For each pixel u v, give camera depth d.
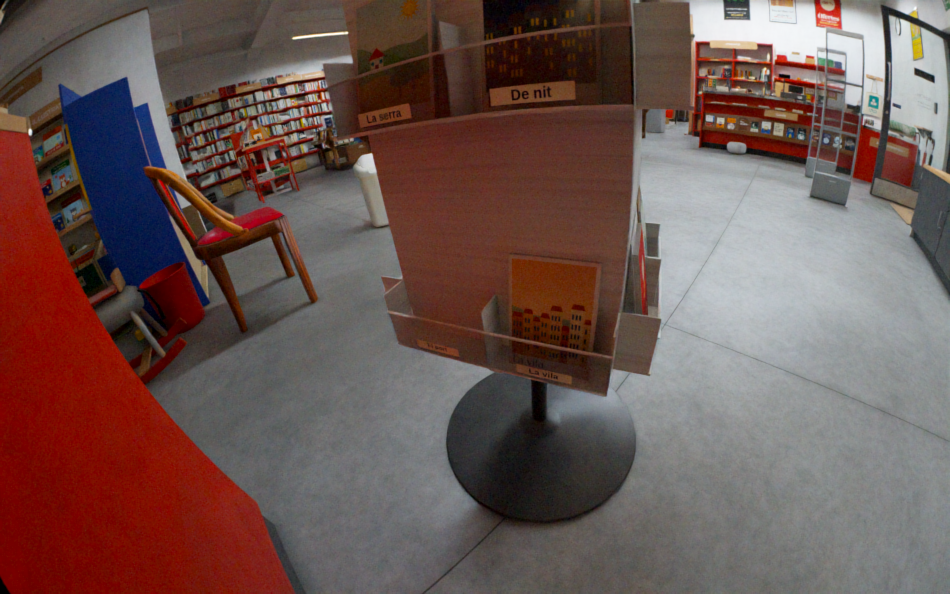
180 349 1.158
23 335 0.132
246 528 0.442
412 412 0.888
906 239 1.350
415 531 0.600
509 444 0.734
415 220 0.413
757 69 4.377
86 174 0.962
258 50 5.217
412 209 0.405
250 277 1.918
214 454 0.773
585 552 0.526
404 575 0.519
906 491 0.346
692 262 1.416
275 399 0.968
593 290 0.342
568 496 0.618
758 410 0.710
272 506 0.646
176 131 5.212
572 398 0.830
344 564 0.536
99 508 0.148
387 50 0.285
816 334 0.882
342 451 0.788
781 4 3.376
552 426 0.746
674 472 0.632
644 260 0.426
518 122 0.293
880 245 1.329
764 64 4.194
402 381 0.999
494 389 0.903
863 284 1.052
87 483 0.151
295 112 6.988
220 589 0.246
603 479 0.639
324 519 0.624
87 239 1.913
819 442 0.574
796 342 0.876
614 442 0.710
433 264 0.439
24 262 0.154
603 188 0.292
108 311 0.920
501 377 0.946
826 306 0.989
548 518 0.588
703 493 0.573
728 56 4.642
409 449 0.784
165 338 1.271
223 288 1.244
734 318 1.038
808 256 1.331
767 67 4.220
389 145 0.369
